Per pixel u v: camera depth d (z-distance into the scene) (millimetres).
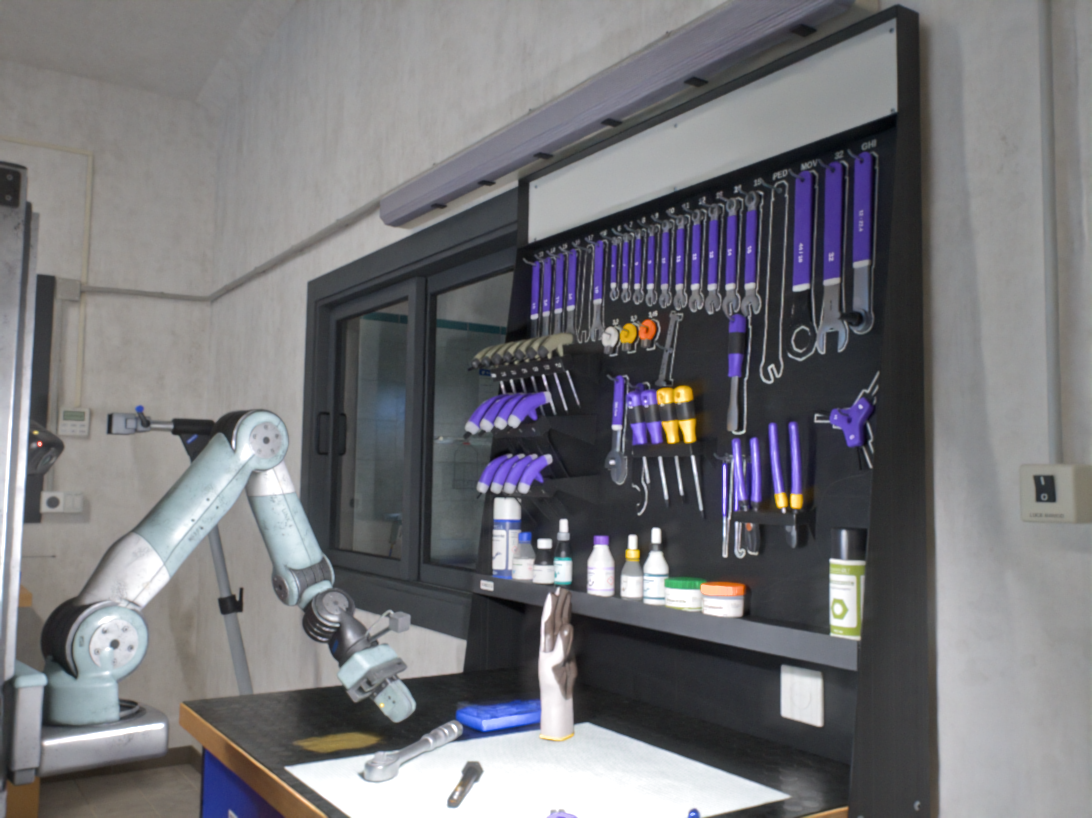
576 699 1859
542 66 2337
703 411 1722
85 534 4358
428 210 2659
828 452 1481
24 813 3710
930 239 1426
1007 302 1321
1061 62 1278
